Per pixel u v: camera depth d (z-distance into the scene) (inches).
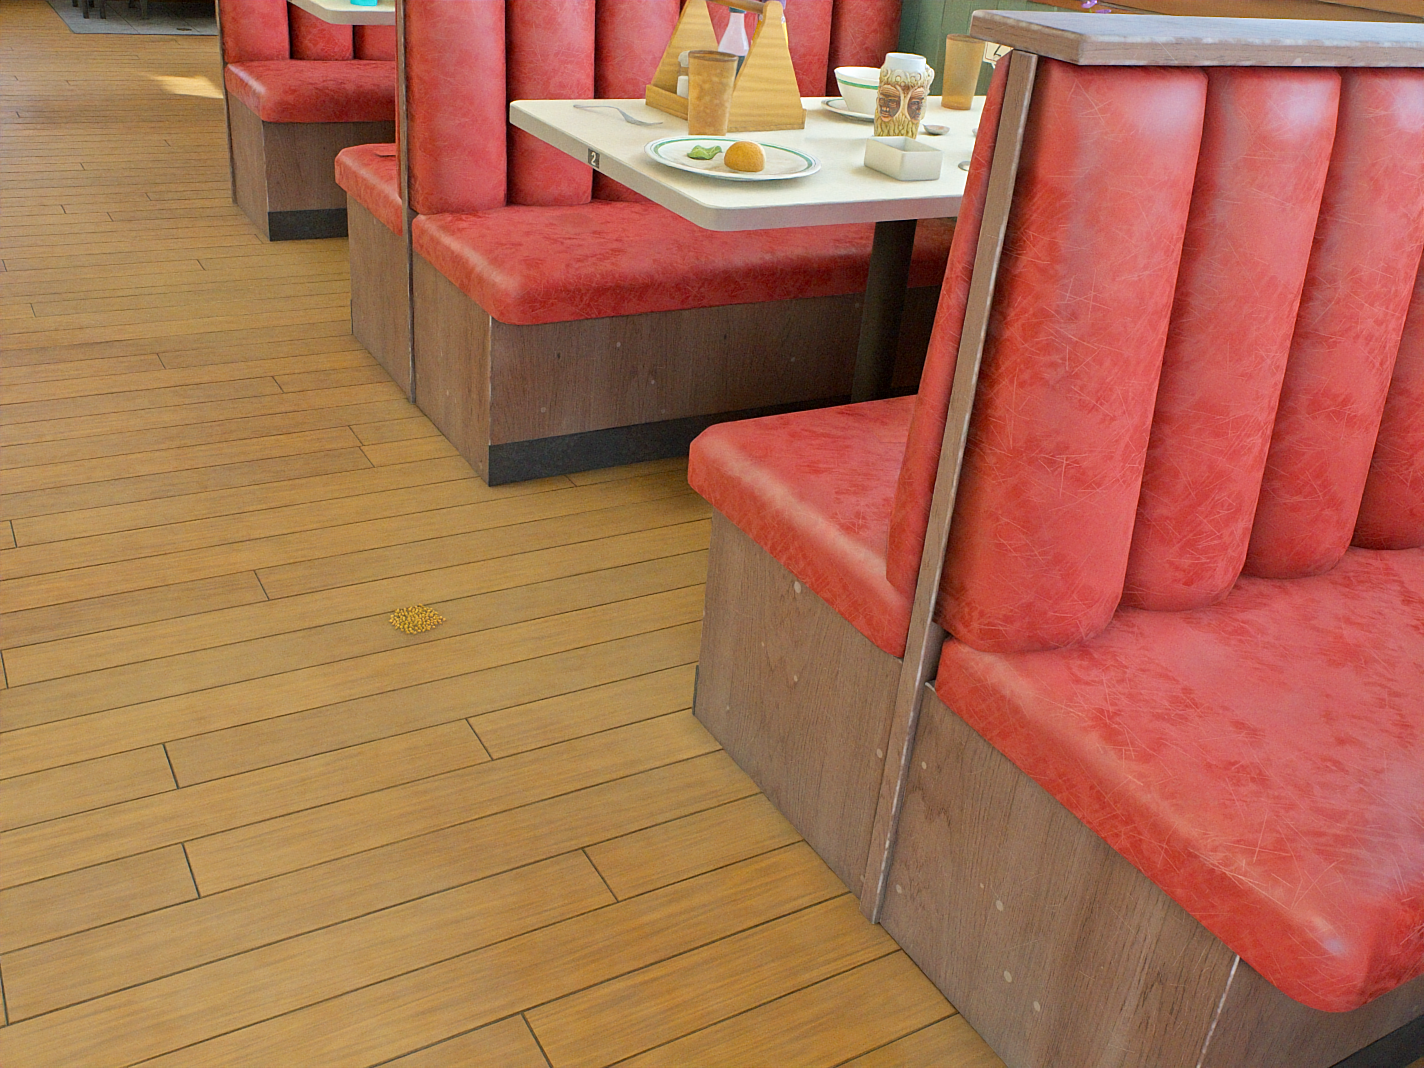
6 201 159.05
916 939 61.92
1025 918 54.68
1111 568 53.56
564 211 107.70
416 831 67.41
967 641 54.98
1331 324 56.39
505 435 101.45
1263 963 43.70
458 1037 56.31
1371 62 51.24
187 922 60.65
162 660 78.62
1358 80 52.77
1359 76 52.83
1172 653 54.30
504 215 105.03
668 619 87.78
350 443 107.54
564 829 68.54
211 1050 54.63
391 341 118.78
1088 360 49.07
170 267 142.73
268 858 64.76
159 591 85.30
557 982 59.46
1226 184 50.32
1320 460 58.85
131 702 74.77
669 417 108.56
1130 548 56.77
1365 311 56.48
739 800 71.87
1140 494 55.74
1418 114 53.91
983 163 49.25
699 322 105.90
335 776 70.66
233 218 161.19
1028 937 54.72
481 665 81.09
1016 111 46.90
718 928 63.29
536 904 63.62
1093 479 51.16
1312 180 51.84
